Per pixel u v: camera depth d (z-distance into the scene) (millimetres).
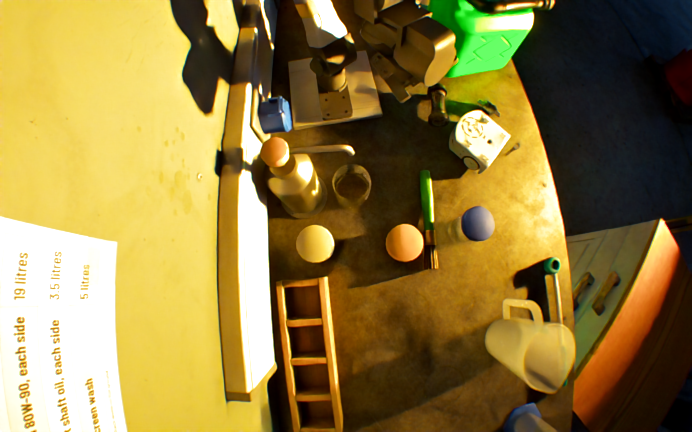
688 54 1197
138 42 173
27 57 79
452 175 547
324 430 386
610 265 717
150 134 201
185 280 241
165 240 217
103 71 140
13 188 80
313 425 400
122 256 161
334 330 482
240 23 413
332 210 538
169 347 196
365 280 503
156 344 180
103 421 104
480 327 470
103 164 148
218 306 301
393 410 437
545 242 503
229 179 338
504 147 559
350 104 567
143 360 160
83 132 128
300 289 491
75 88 118
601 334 549
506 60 565
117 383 128
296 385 429
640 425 432
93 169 138
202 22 281
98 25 127
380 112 571
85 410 95
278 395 452
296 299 487
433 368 455
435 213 529
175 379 192
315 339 468
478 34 453
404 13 259
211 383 249
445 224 523
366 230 526
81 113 125
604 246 820
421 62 267
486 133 513
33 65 84
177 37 231
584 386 502
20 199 84
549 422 401
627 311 541
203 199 295
